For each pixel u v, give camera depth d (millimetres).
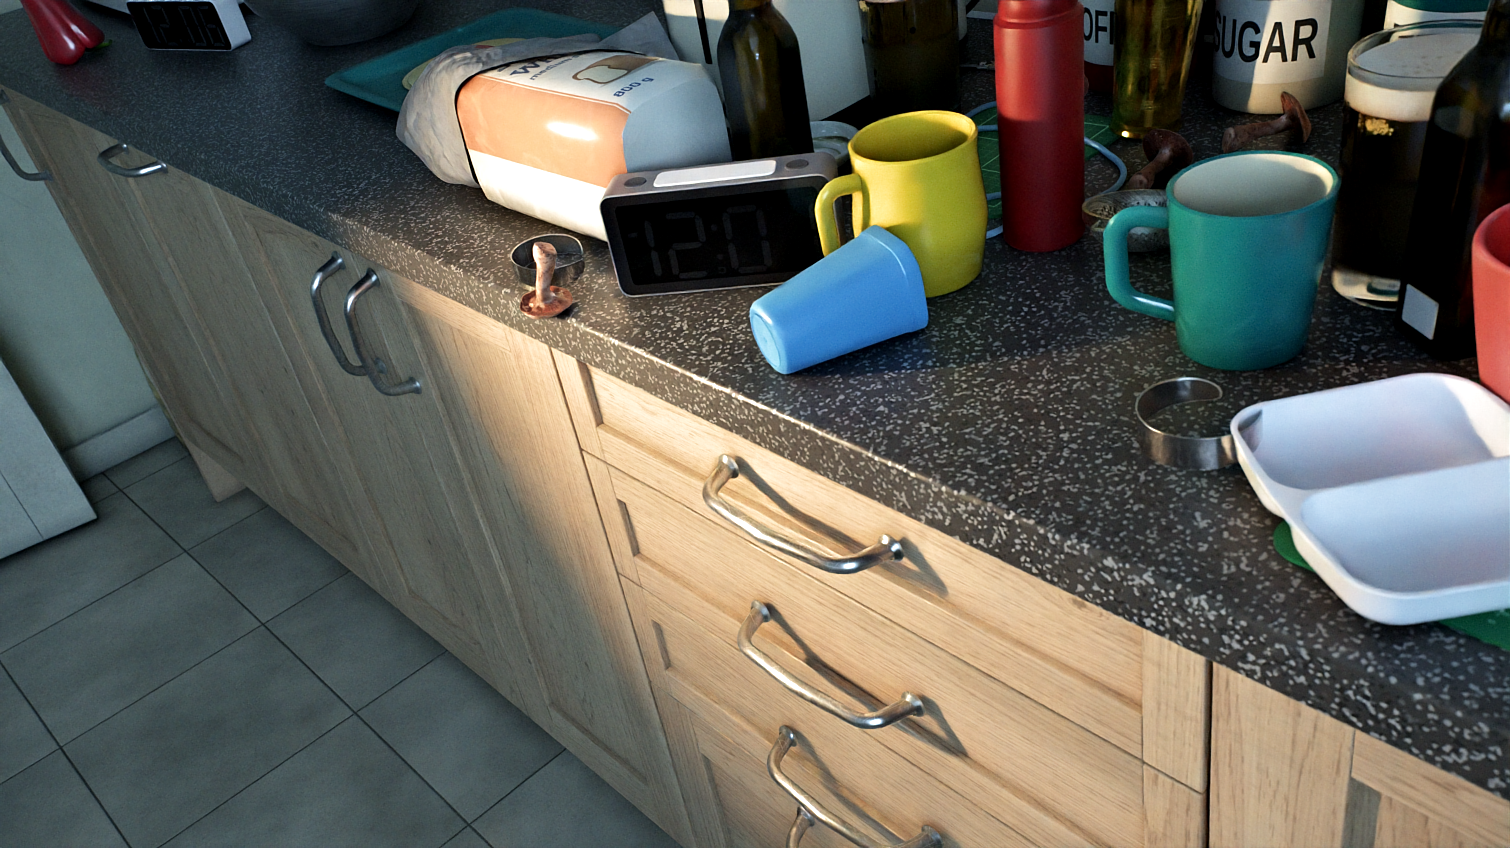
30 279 2522
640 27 1161
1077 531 645
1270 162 727
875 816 1062
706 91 963
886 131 872
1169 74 967
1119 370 754
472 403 1289
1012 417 734
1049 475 685
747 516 879
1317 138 949
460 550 1543
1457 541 590
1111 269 748
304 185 1247
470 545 1504
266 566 2337
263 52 1663
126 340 2673
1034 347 790
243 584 2305
